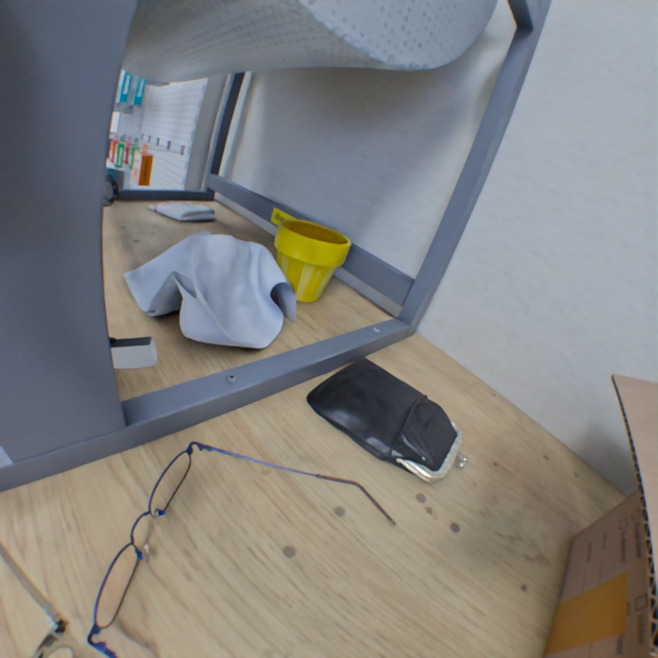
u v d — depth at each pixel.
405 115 0.401
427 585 0.153
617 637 0.073
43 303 0.091
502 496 0.234
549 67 0.243
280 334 0.349
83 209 0.087
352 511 0.192
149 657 0.077
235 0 0.134
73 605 0.080
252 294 0.355
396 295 0.427
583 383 0.309
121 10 0.052
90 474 0.144
